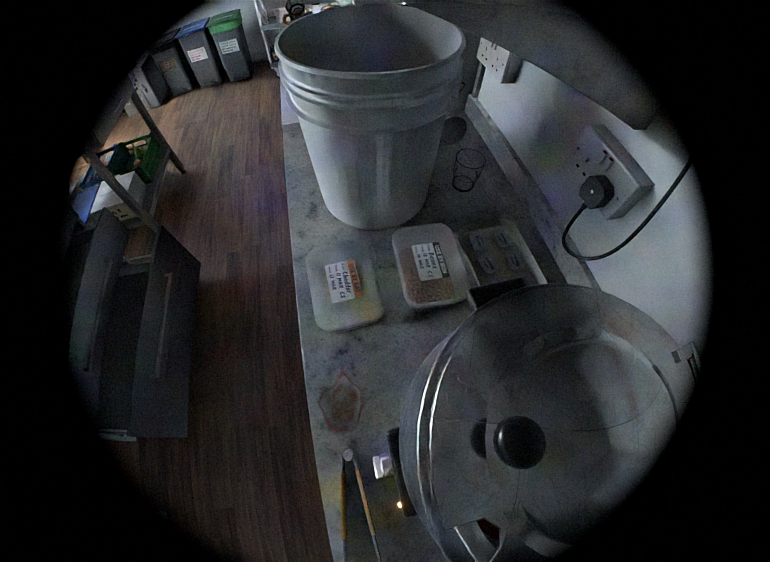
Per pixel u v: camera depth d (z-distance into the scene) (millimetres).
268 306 1537
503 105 714
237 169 2029
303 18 449
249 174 2003
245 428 1255
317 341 545
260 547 1024
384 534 401
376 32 525
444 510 196
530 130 639
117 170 1630
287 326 1486
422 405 243
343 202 600
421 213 690
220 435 1236
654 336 259
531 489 195
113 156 1618
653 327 263
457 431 223
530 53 249
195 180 1986
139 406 896
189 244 1724
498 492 200
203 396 1314
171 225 1795
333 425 477
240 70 2563
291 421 1275
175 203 1885
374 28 518
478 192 723
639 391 226
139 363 947
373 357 532
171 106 2486
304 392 1336
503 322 266
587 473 196
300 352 1424
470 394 236
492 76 724
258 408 1298
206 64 2407
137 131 2324
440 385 239
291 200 708
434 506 207
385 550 390
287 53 446
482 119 797
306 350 537
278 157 2083
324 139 464
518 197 718
